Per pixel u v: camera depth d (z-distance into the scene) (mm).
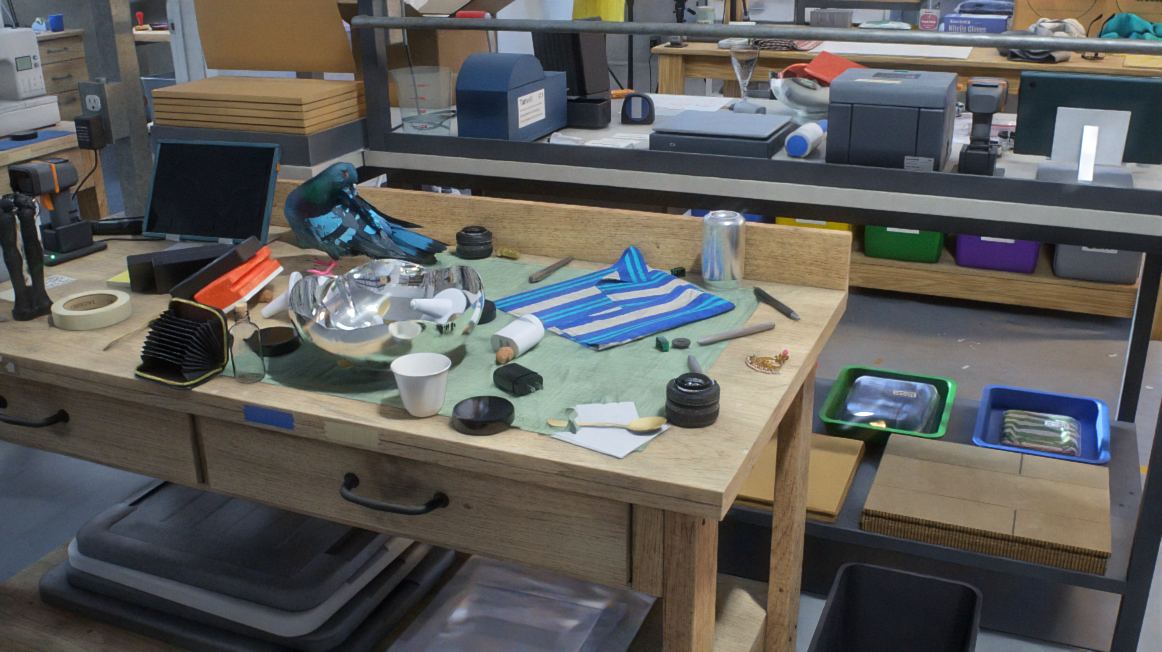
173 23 4369
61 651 1773
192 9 4289
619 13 6242
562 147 2055
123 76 2048
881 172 1834
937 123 1857
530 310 1614
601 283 1717
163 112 2211
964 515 2062
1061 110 1893
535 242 1865
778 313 1591
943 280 3828
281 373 1414
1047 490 2141
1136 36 3698
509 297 1668
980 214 1789
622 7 6279
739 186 1939
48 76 6359
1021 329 3684
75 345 1522
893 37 1708
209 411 1375
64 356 1484
